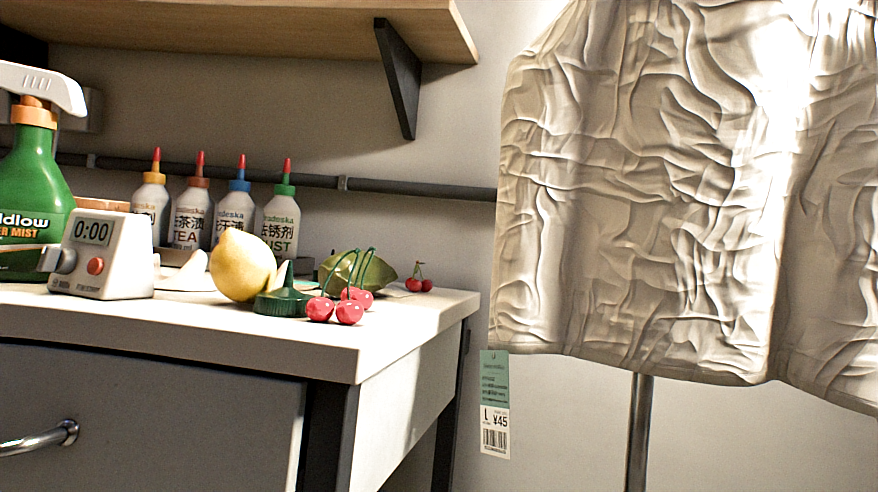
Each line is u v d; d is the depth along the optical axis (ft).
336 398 1.470
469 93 3.261
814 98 1.908
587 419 3.061
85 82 3.855
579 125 2.054
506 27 3.223
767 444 2.868
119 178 3.781
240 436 1.463
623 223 1.966
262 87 3.566
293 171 3.503
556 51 2.070
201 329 1.491
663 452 2.971
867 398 1.791
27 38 3.796
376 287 2.358
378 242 3.363
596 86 2.041
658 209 1.906
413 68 3.171
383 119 3.378
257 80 3.575
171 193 3.692
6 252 1.950
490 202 3.214
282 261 2.841
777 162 1.861
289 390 1.436
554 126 2.054
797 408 2.843
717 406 2.920
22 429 1.603
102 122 3.820
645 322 1.912
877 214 1.811
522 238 2.053
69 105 2.012
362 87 3.414
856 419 2.794
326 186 3.344
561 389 3.095
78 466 1.563
